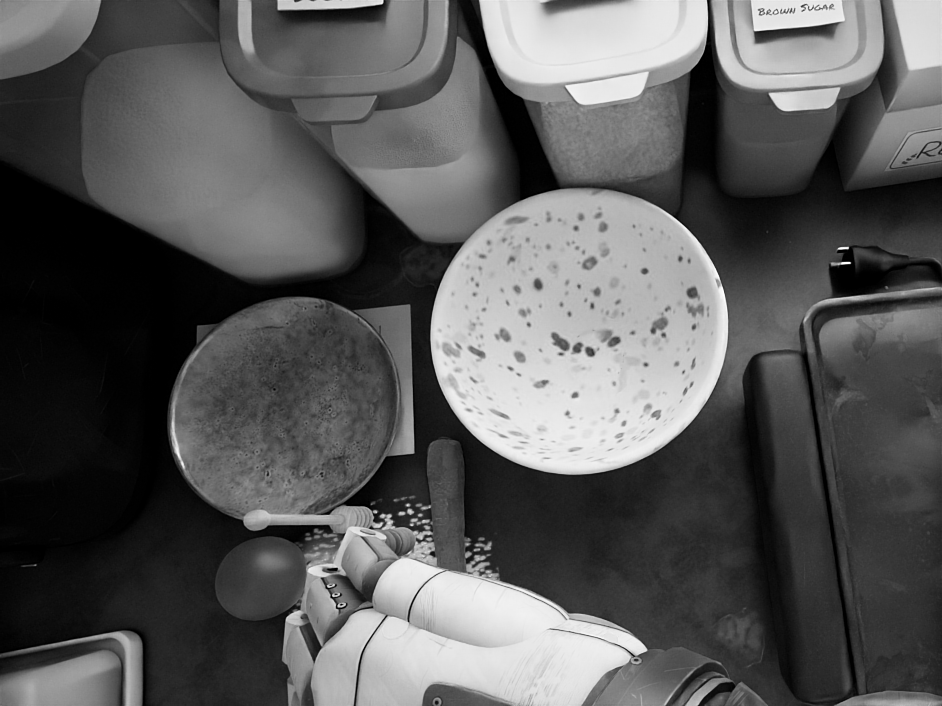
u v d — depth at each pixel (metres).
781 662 0.356
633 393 0.422
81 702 0.374
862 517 0.348
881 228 0.444
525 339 0.422
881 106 0.364
